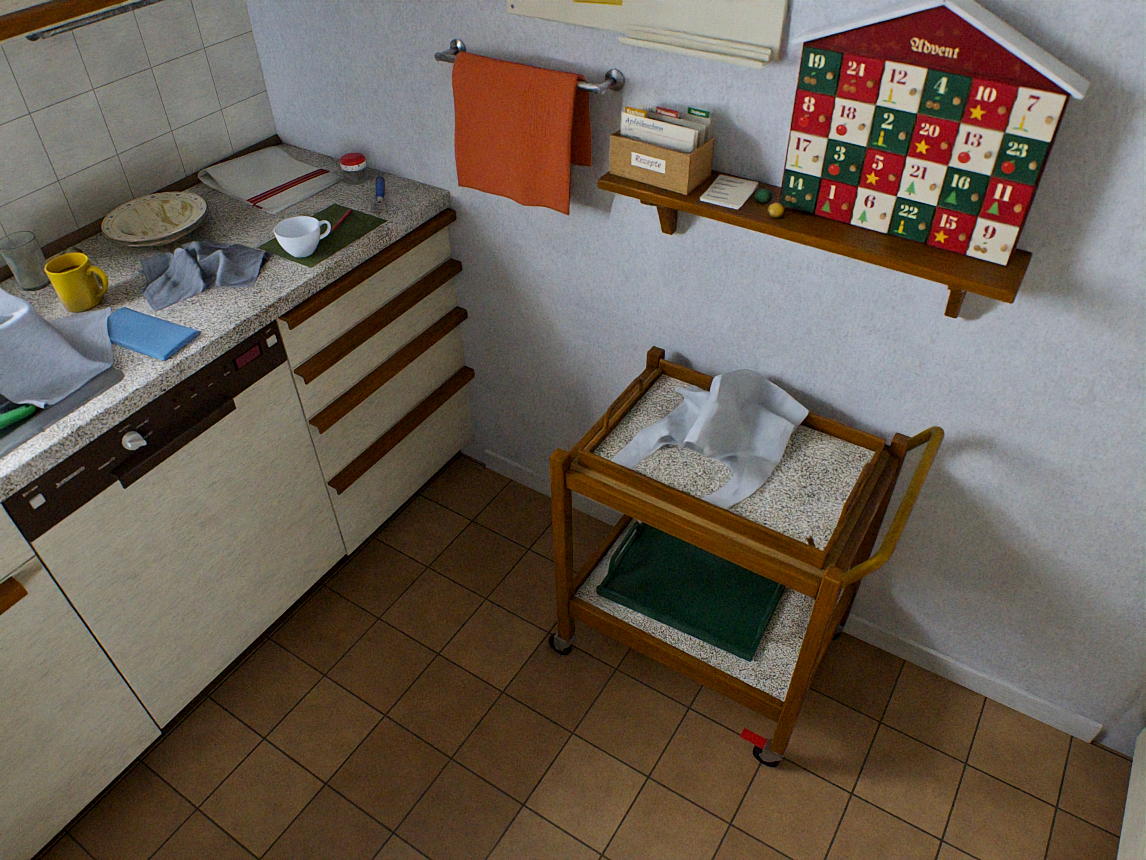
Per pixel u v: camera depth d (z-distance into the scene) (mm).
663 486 1532
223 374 1609
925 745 1871
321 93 2024
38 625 1446
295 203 1938
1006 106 1157
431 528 2388
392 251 1861
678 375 1808
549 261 1936
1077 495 1536
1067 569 1642
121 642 1625
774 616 1872
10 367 1388
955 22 1138
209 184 2018
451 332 2228
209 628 1829
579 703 1971
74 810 1664
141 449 1504
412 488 2335
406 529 2387
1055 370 1422
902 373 1596
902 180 1301
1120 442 1430
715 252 1671
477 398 2407
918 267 1298
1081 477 1510
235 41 1996
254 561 1881
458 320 2176
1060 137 1211
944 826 1733
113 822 1763
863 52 1229
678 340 1861
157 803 1795
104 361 1485
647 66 1514
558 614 1942
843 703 1956
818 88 1289
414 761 1868
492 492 2491
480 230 2001
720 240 1648
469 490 2498
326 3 1845
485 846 1725
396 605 2190
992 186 1231
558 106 1571
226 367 1609
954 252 1328
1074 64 1146
